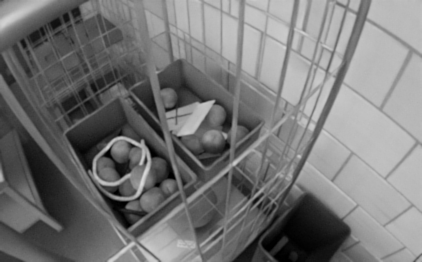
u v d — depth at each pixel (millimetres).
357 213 999
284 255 1480
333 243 1163
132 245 334
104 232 1594
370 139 767
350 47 526
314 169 1099
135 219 775
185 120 1064
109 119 1004
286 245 1520
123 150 924
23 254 170
